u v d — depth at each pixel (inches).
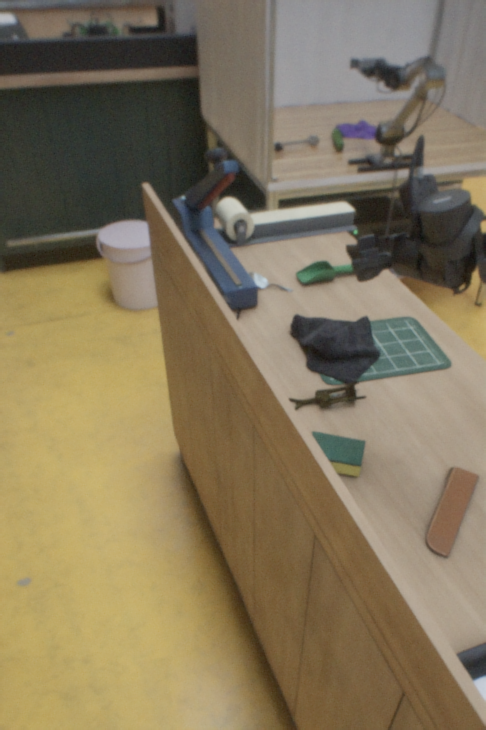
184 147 128.65
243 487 56.61
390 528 39.04
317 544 40.28
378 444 44.68
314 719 53.59
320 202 145.09
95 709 65.61
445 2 121.20
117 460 92.77
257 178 99.39
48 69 110.11
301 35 117.71
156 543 81.86
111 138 122.28
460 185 156.77
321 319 54.42
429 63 86.08
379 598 32.66
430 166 103.50
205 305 52.61
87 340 115.21
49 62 109.48
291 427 39.20
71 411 100.45
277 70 120.16
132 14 172.37
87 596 75.58
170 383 82.20
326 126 116.94
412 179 29.88
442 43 124.89
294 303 58.48
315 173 99.12
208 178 54.36
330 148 108.05
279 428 41.65
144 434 97.19
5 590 75.69
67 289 128.26
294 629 52.07
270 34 81.62
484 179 183.57
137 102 119.73
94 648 70.66
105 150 123.29
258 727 64.96
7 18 116.37
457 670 27.15
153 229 66.04
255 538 57.32
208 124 120.70
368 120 120.70
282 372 50.52
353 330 52.77
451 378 50.85
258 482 50.85
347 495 34.46
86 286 129.46
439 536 38.13
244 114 97.21
